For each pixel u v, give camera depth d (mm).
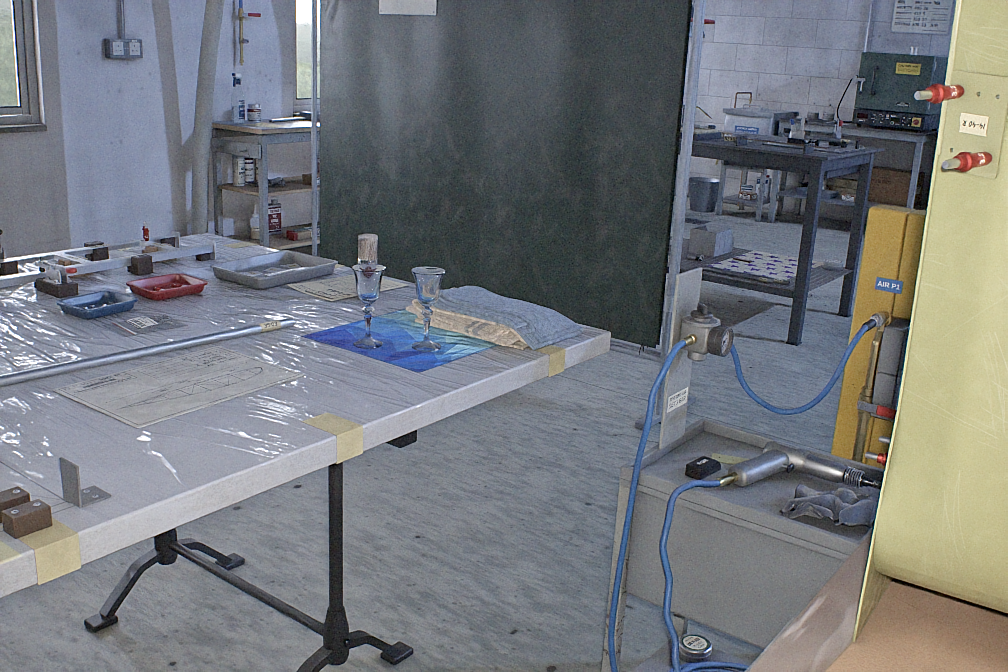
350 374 1531
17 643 2033
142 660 2006
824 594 875
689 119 3175
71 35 4522
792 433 3415
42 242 4631
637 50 3245
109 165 4826
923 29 7299
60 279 1870
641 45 3233
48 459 1177
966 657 789
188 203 5246
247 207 5570
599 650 2129
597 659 2097
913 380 734
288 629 2144
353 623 2181
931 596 879
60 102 4552
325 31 4092
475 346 1700
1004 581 725
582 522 2702
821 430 3455
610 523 2705
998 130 630
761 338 4540
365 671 2016
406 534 2587
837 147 4576
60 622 2116
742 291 5417
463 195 3823
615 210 3422
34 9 4378
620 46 3280
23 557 965
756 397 1833
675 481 1609
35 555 975
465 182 3805
